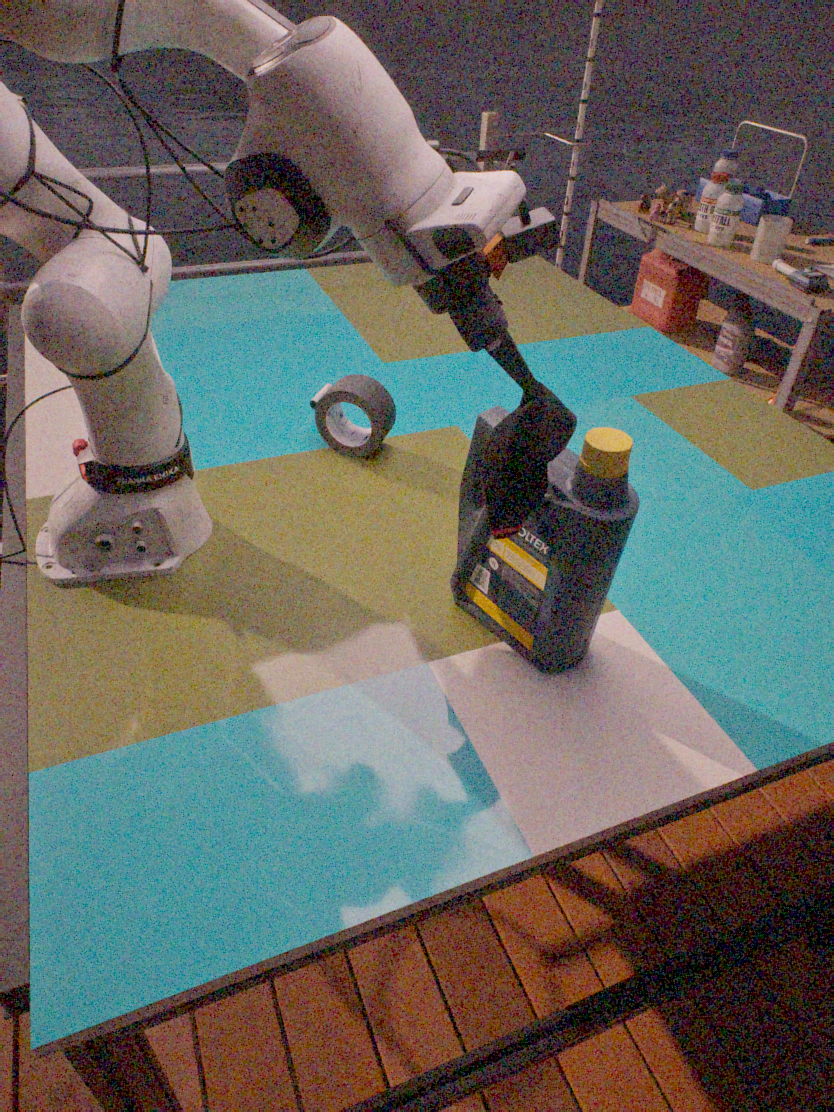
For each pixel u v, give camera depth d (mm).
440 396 1374
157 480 919
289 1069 1309
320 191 557
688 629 922
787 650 900
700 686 850
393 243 562
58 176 741
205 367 1429
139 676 830
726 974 1460
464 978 1436
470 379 1433
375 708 808
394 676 844
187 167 1903
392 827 700
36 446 1189
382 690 828
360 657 864
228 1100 1270
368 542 1031
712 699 836
